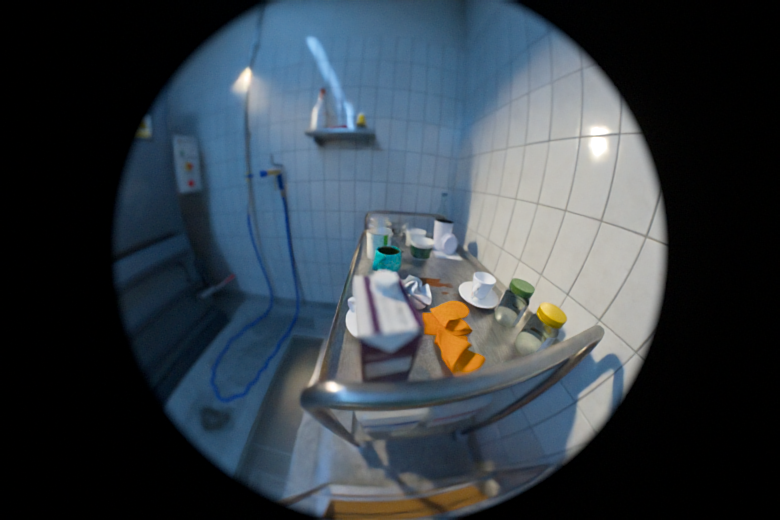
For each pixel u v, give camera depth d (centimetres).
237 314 112.8
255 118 72.6
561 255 31.4
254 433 41.9
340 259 118.3
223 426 37.7
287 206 99.8
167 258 52.1
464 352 27.4
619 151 13.5
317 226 107.1
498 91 46.7
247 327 102.7
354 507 19.8
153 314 39.3
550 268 34.8
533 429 24.3
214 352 74.1
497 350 27.9
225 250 109.4
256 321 110.2
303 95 71.1
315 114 68.2
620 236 16.1
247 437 38.6
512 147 47.3
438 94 75.4
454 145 89.3
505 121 47.7
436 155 92.1
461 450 45.8
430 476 36.0
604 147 16.6
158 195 44.9
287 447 46.0
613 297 16.8
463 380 11.6
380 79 70.7
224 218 98.2
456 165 94.7
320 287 128.1
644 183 10.0
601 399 12.1
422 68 67.8
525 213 44.8
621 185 14.8
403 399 10.5
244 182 89.5
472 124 72.0
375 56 63.6
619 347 13.0
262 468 29.0
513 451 26.0
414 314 15.2
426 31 55.2
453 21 50.2
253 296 131.0
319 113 67.9
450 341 29.4
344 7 44.1
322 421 13.8
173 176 55.6
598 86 12.2
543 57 21.7
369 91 73.8
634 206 12.7
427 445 50.2
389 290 17.6
